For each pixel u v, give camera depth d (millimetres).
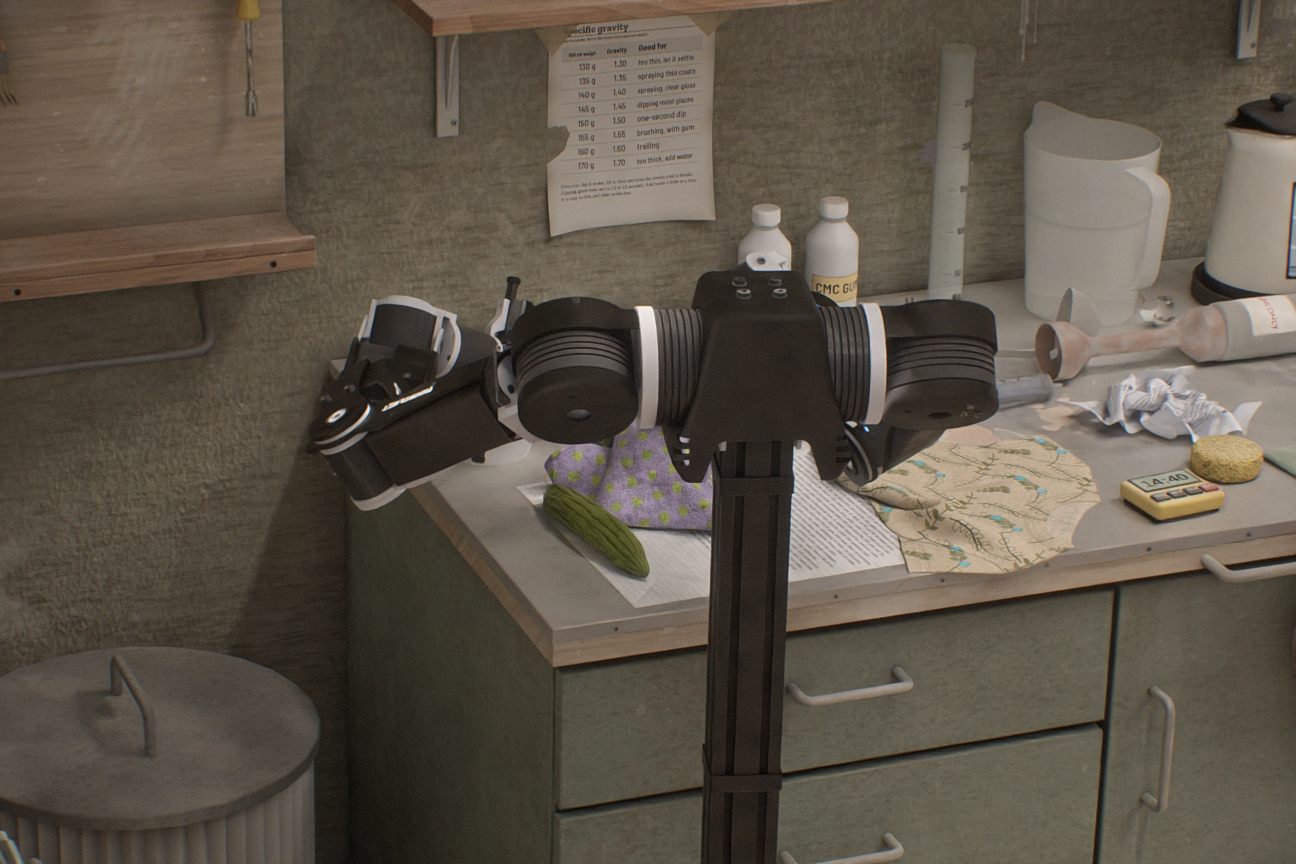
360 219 3906
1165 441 3794
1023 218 4209
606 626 3376
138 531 3948
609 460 3598
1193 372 3873
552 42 3909
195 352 3795
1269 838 3799
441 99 3877
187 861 3662
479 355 3405
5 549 3899
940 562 3503
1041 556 3523
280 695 3844
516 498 3625
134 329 3858
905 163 4125
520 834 3578
